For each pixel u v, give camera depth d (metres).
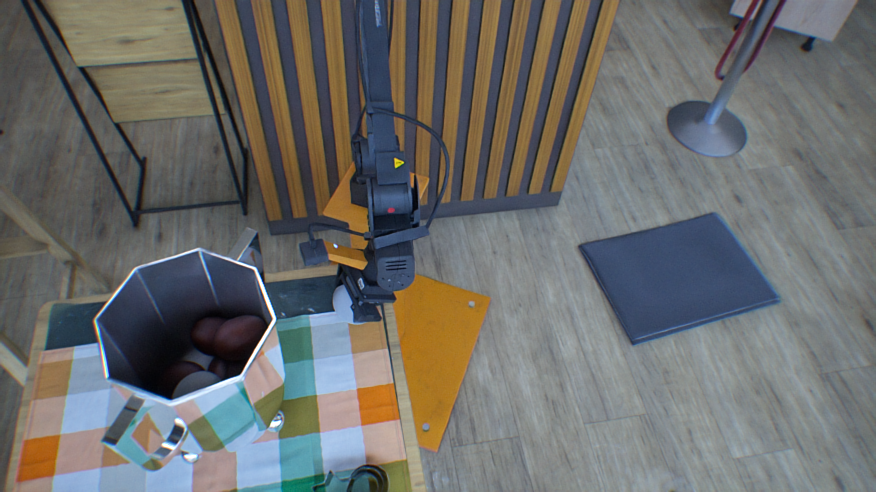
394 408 1.016
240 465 0.949
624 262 2.126
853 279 2.156
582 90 1.853
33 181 2.225
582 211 2.275
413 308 1.981
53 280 1.986
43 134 2.364
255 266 0.911
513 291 2.054
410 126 1.859
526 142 1.984
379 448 0.976
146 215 2.160
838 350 1.984
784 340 1.996
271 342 0.805
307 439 0.977
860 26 3.100
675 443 1.776
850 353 1.980
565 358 1.919
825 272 2.168
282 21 1.520
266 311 0.860
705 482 1.714
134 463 0.758
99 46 1.700
